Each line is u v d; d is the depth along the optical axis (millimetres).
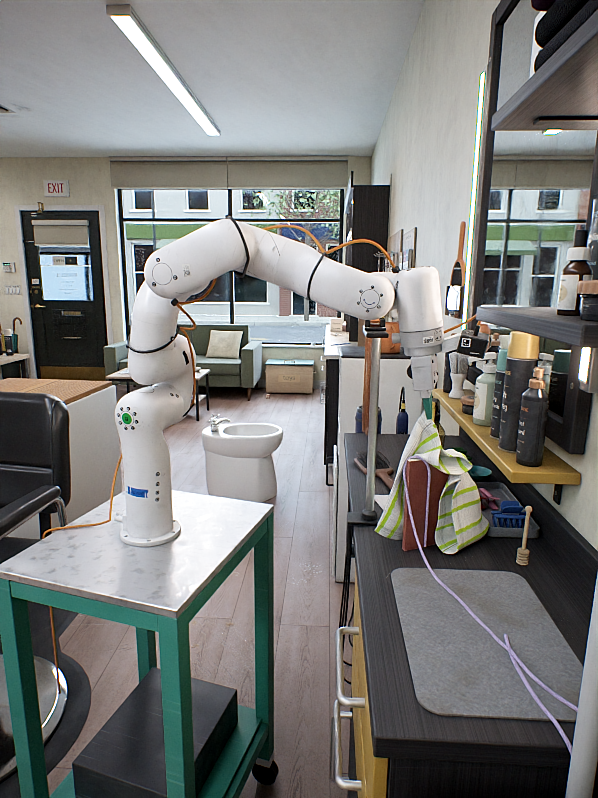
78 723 1624
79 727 1612
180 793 956
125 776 1109
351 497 1249
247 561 2582
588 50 514
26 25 3034
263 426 3455
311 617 2157
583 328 493
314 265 883
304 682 1807
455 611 814
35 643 1974
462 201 1857
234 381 5953
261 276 946
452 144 2029
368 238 4117
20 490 1707
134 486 1070
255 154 6092
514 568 945
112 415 2917
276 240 924
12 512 1345
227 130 5125
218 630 2072
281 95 4142
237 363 5894
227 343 6274
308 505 3232
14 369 6633
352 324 4265
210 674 1840
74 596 942
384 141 4649
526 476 955
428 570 929
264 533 1248
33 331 6806
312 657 1928
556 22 593
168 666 903
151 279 903
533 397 954
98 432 2765
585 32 499
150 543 1080
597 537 894
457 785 609
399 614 805
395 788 614
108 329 6711
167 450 1092
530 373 1021
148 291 999
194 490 3446
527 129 781
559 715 620
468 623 786
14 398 1704
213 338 6334
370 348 1163
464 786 608
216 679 1817
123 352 6149
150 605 889
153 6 2809
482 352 883
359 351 2300
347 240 5126
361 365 2180
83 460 2621
